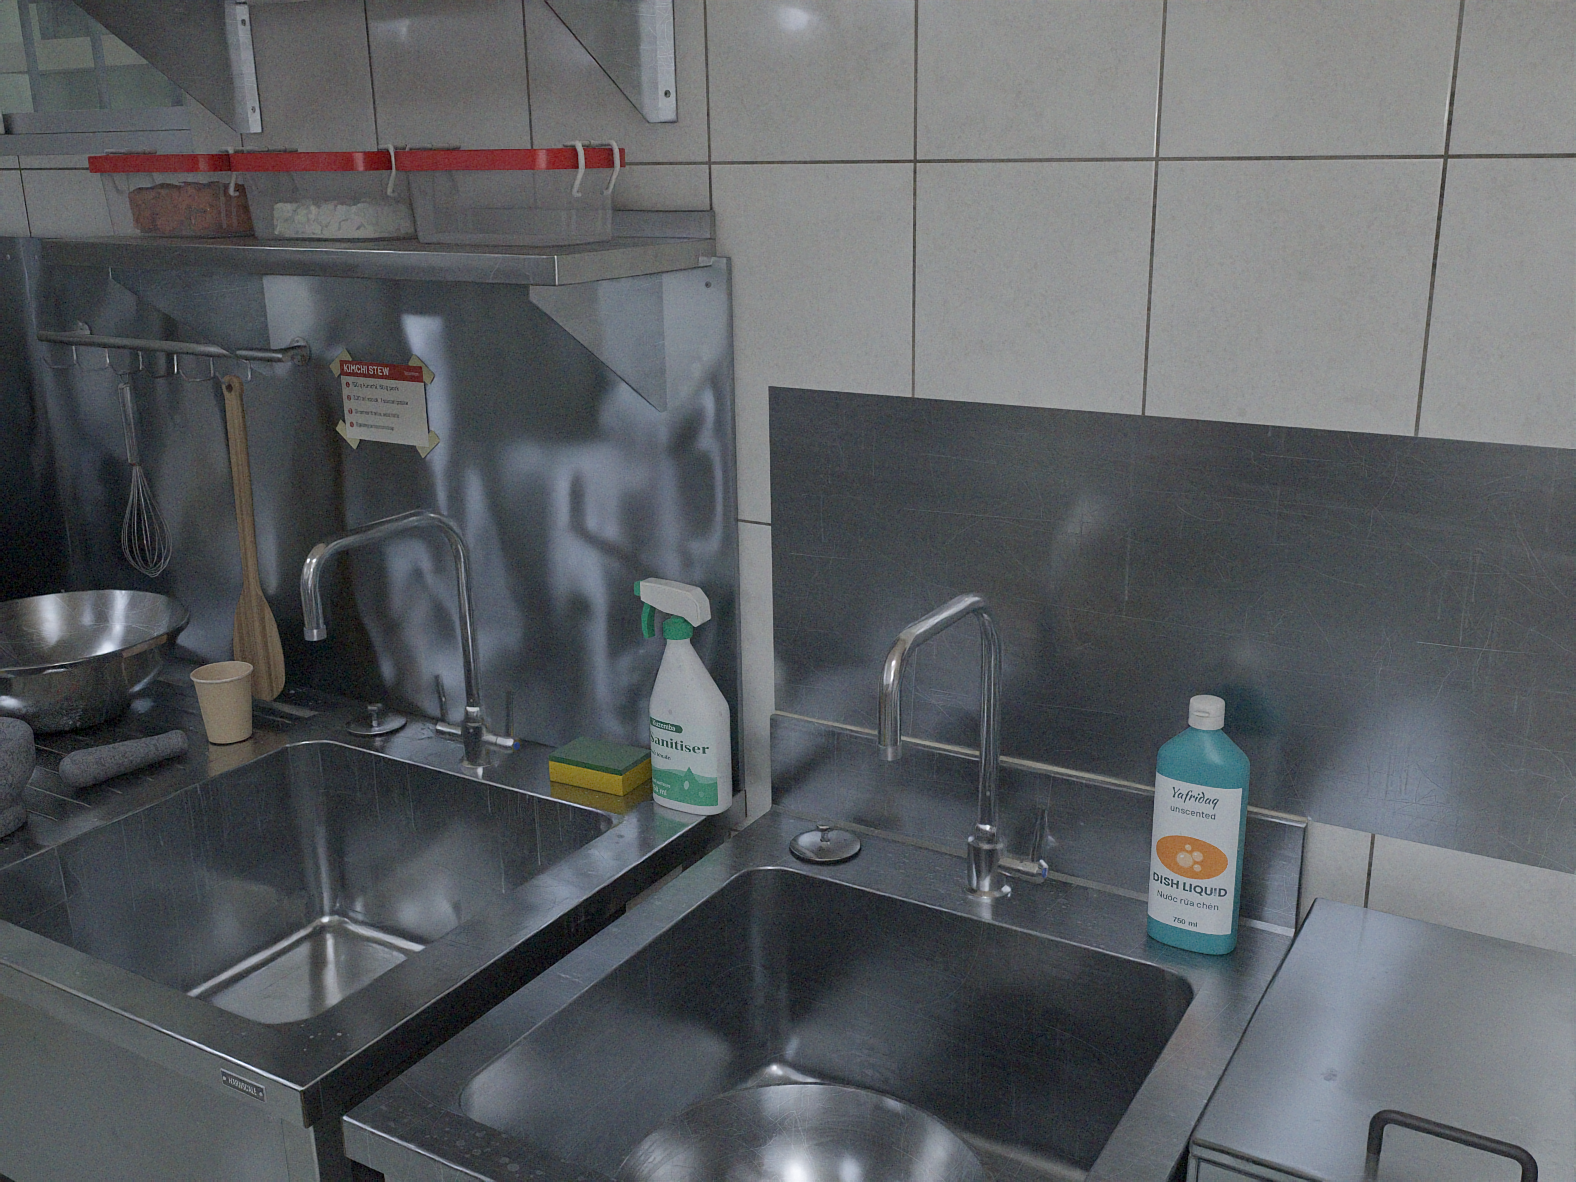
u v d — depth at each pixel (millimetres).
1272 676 1448
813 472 1657
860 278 1566
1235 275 1370
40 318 2288
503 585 1931
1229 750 1404
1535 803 1353
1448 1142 1077
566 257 1430
